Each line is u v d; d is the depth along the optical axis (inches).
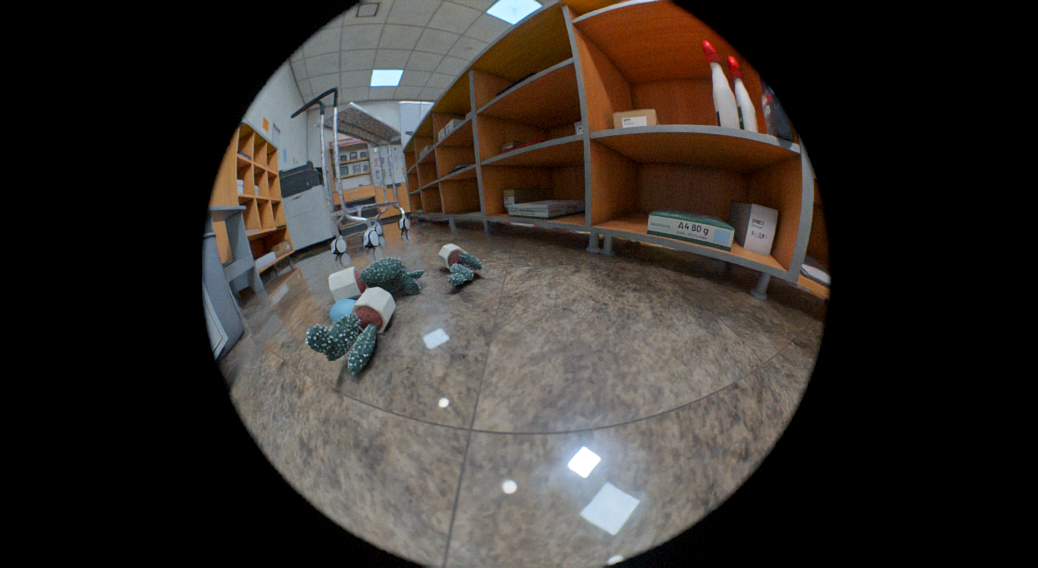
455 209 52.47
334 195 100.45
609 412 5.58
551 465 4.12
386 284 13.84
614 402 5.93
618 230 17.76
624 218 24.99
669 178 24.79
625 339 9.03
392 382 7.29
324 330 5.78
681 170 22.63
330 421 4.50
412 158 72.23
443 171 46.59
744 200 15.80
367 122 33.68
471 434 5.31
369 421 5.15
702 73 10.52
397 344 9.84
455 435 5.23
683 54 8.83
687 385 5.52
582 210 30.95
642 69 16.00
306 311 12.94
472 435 5.27
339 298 10.62
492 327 11.22
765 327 6.03
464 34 56.64
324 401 5.32
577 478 3.56
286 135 42.65
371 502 2.09
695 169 20.71
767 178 8.38
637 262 18.44
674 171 23.64
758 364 4.39
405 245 35.19
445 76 99.66
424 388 7.17
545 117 30.89
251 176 16.09
